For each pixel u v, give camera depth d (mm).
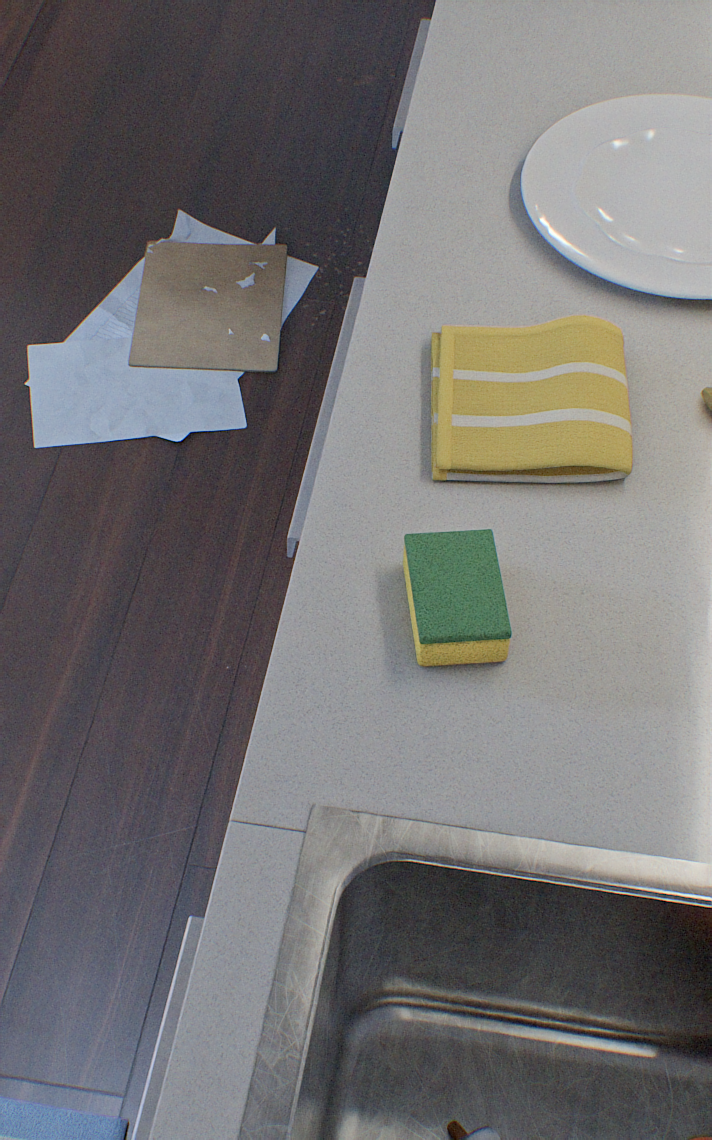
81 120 3173
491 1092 1306
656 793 1240
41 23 3349
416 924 1261
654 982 1267
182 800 2311
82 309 2873
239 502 2627
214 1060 1113
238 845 1208
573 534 1384
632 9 1817
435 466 1405
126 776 2332
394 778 1243
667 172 1641
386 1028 1332
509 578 1356
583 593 1348
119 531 2588
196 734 2374
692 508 1403
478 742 1263
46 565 2547
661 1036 1316
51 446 2688
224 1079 1106
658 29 1797
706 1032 1303
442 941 1272
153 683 2424
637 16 1810
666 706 1286
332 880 1191
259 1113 1091
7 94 3214
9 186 3057
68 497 2626
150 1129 1130
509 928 1247
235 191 3062
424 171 1651
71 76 3251
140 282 2914
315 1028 1148
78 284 2910
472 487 1412
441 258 1578
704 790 1243
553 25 1797
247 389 2771
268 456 2685
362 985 1307
